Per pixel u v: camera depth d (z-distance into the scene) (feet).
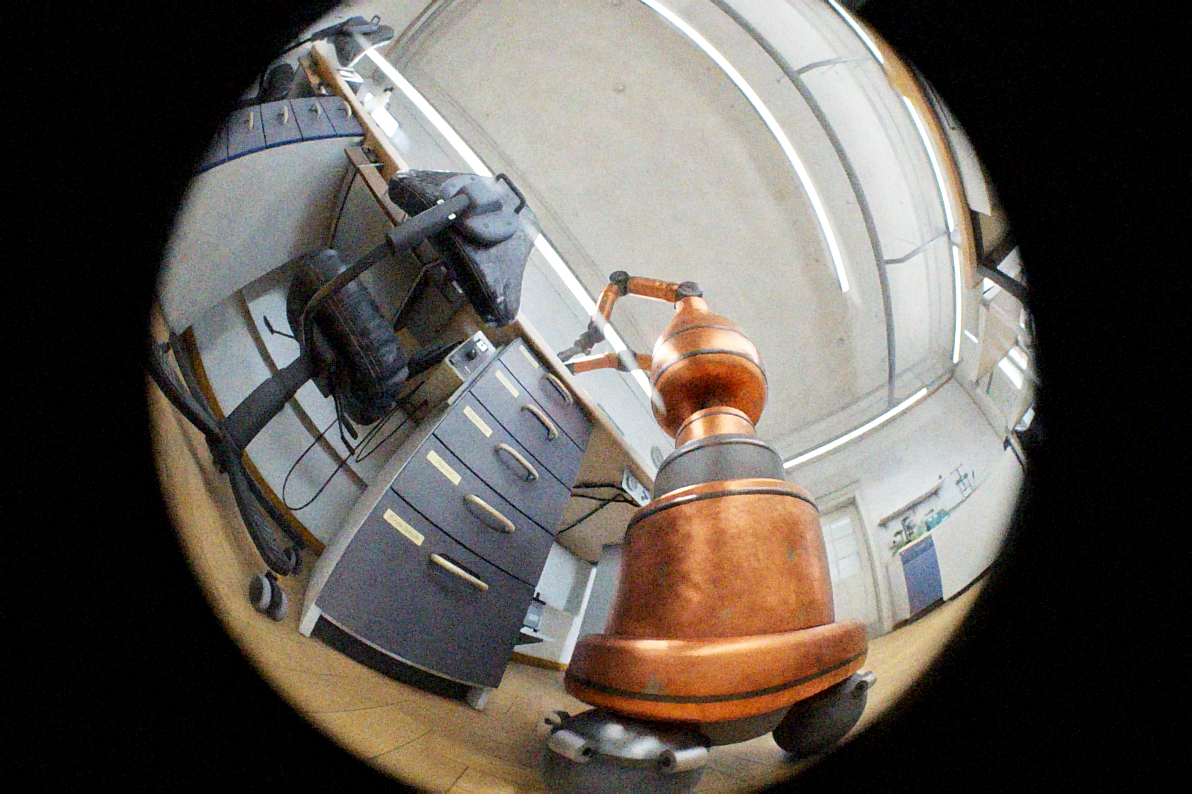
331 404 2.746
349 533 1.038
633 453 3.262
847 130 3.903
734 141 6.058
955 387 4.995
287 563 0.499
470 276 1.819
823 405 10.298
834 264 5.885
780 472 1.369
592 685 0.487
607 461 3.415
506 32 4.450
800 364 9.688
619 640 0.628
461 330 2.835
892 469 6.760
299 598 0.611
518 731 0.591
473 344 2.249
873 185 4.635
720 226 7.935
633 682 0.447
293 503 1.929
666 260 9.148
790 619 0.544
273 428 2.027
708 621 0.667
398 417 3.634
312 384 2.553
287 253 1.879
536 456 2.187
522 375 2.448
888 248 5.627
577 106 6.528
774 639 0.451
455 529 1.381
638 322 10.760
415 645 0.769
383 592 0.837
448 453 1.585
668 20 2.911
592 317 3.637
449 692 0.763
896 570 3.379
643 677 0.453
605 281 10.162
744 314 9.392
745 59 3.835
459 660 0.881
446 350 2.227
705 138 6.310
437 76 5.747
